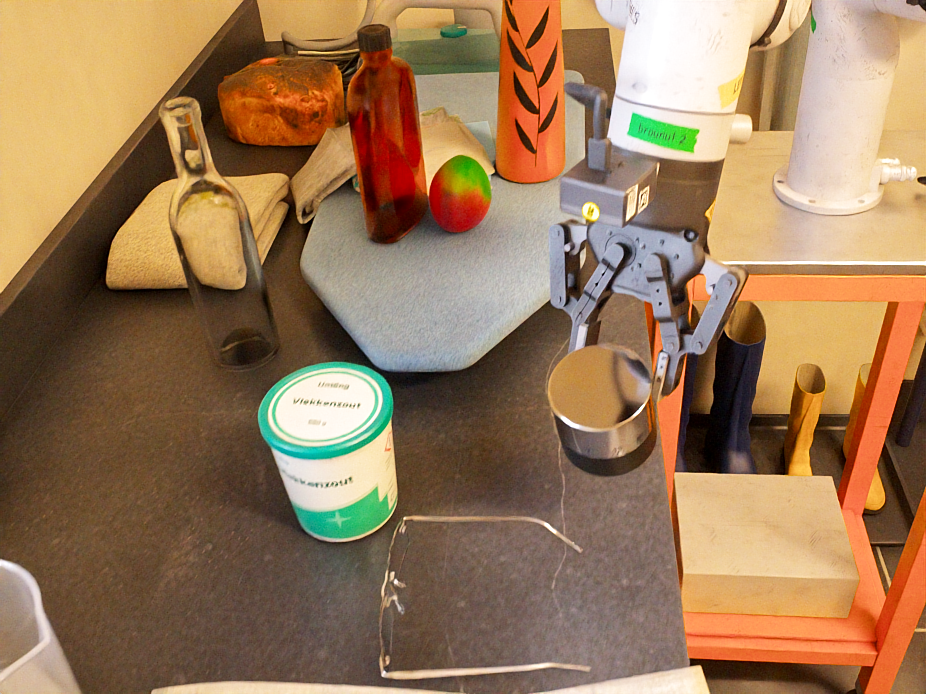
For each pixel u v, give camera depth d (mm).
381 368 829
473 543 706
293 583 687
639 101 545
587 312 634
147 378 894
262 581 691
